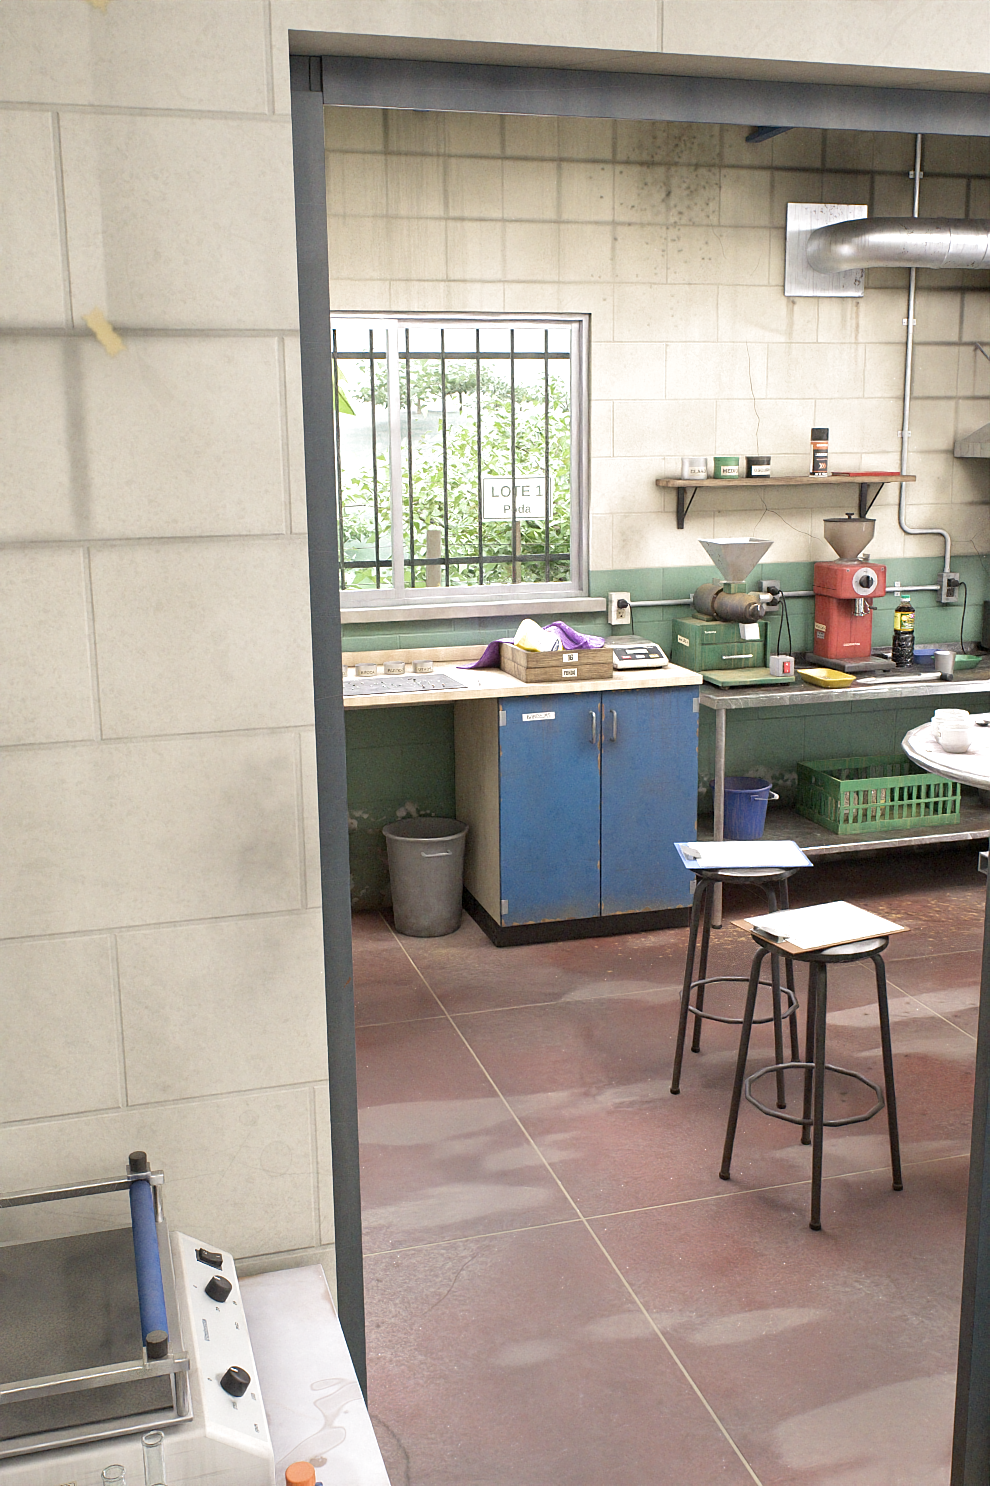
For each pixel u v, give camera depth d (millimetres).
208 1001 1562
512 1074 3950
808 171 5243
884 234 5007
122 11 1350
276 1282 1591
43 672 1447
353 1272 1773
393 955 4857
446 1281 2994
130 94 1366
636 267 5137
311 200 1514
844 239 5073
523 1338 2803
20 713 1449
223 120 1393
